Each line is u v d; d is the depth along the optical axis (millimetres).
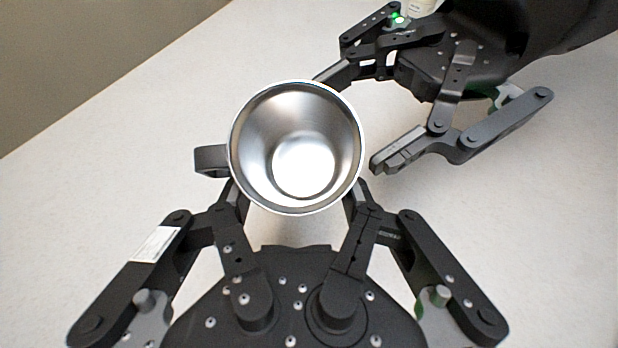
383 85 468
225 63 495
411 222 111
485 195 341
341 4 647
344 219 317
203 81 463
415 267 102
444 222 318
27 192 329
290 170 194
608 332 256
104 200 325
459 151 136
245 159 132
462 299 79
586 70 506
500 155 380
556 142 397
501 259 294
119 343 72
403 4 653
